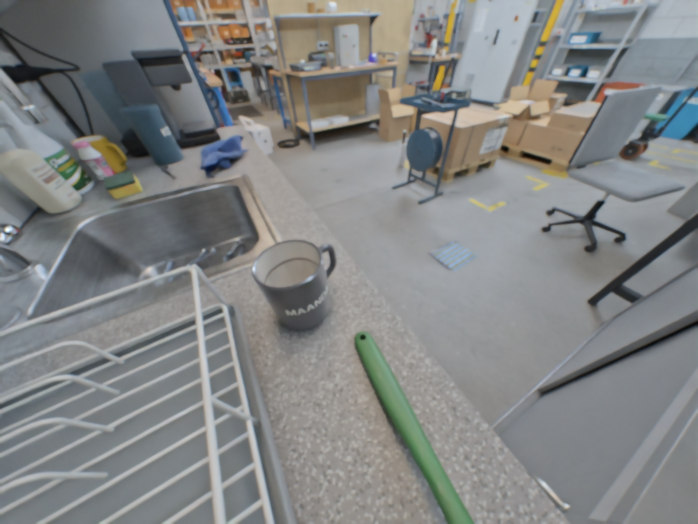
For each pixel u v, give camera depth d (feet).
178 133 2.716
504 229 6.128
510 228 6.147
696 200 5.879
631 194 4.357
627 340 2.176
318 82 11.428
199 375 0.842
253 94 22.475
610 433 1.244
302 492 0.622
